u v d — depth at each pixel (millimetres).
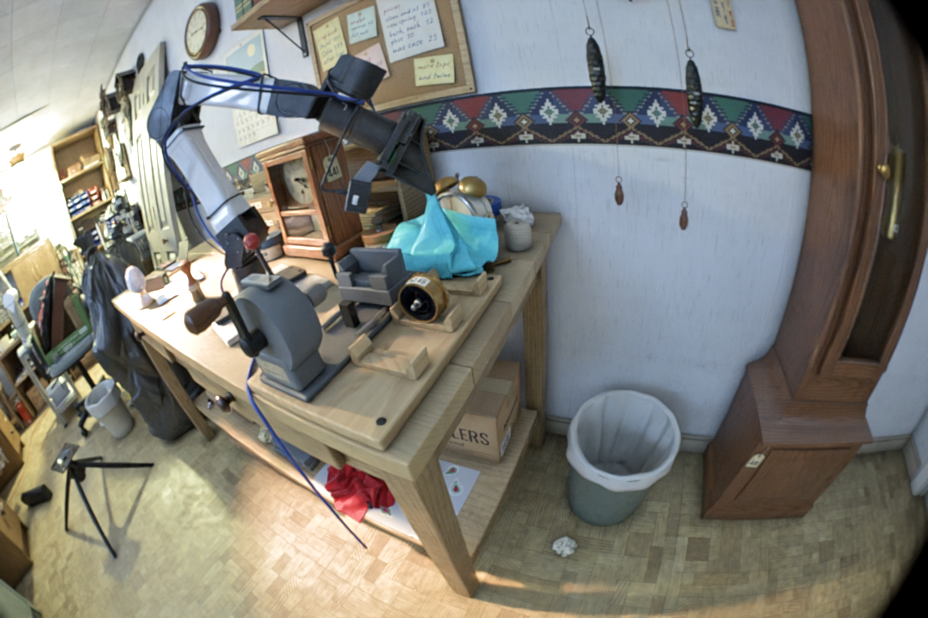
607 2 452
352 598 691
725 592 434
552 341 939
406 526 724
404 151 479
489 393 827
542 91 627
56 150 1657
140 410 1129
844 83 175
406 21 642
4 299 961
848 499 375
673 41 434
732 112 445
